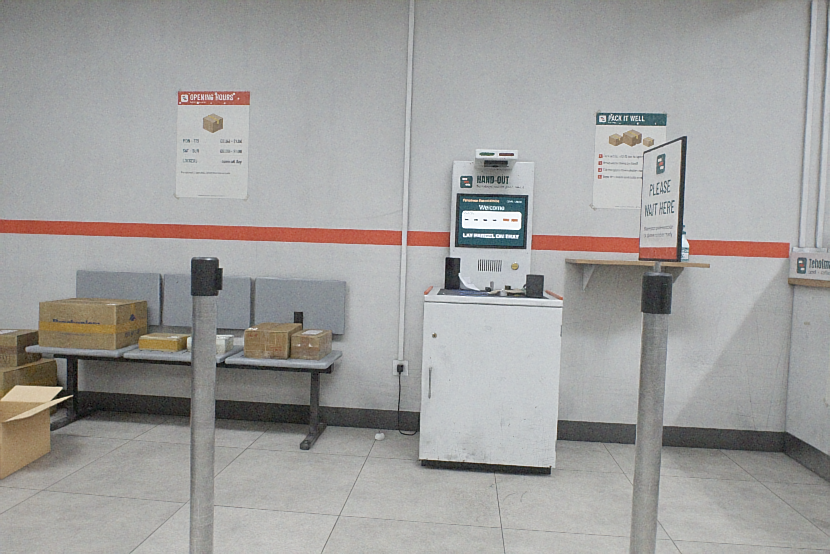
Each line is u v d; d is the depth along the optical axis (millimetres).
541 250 2967
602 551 1873
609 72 2900
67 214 3209
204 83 3104
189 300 3115
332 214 3065
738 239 2872
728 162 2862
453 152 2991
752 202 2859
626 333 2942
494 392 2472
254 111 3084
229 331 3144
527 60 2937
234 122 3095
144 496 2165
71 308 2816
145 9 3120
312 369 2860
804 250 2835
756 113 2840
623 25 2885
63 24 3169
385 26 2999
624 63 2892
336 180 3055
